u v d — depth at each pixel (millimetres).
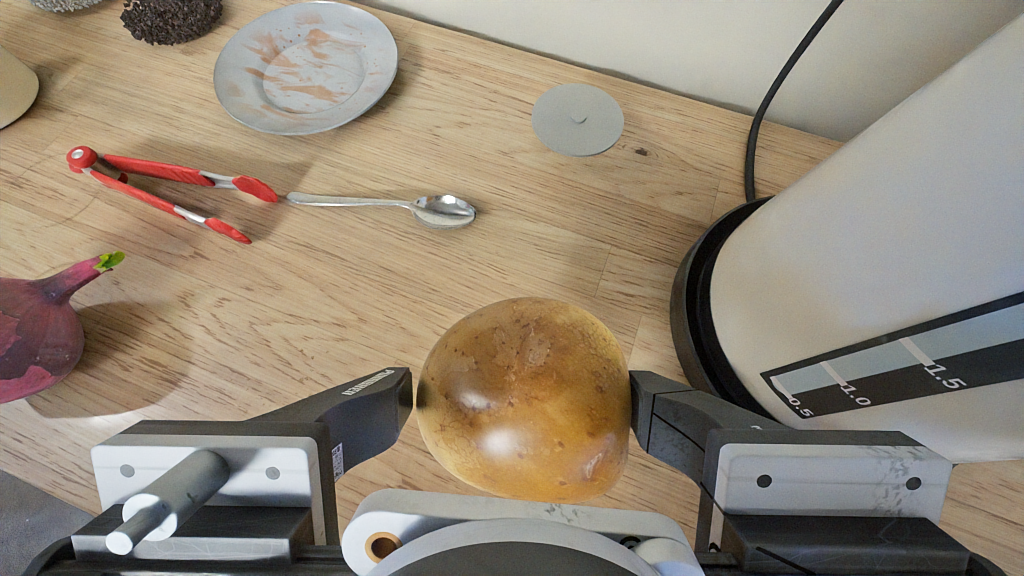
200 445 79
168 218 285
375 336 256
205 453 77
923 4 244
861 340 148
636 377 145
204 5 343
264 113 305
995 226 107
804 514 80
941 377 131
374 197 293
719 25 295
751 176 297
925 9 246
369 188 296
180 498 68
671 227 288
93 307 261
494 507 63
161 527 67
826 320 159
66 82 330
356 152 308
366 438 128
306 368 248
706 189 300
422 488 225
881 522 78
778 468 78
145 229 282
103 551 73
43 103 321
